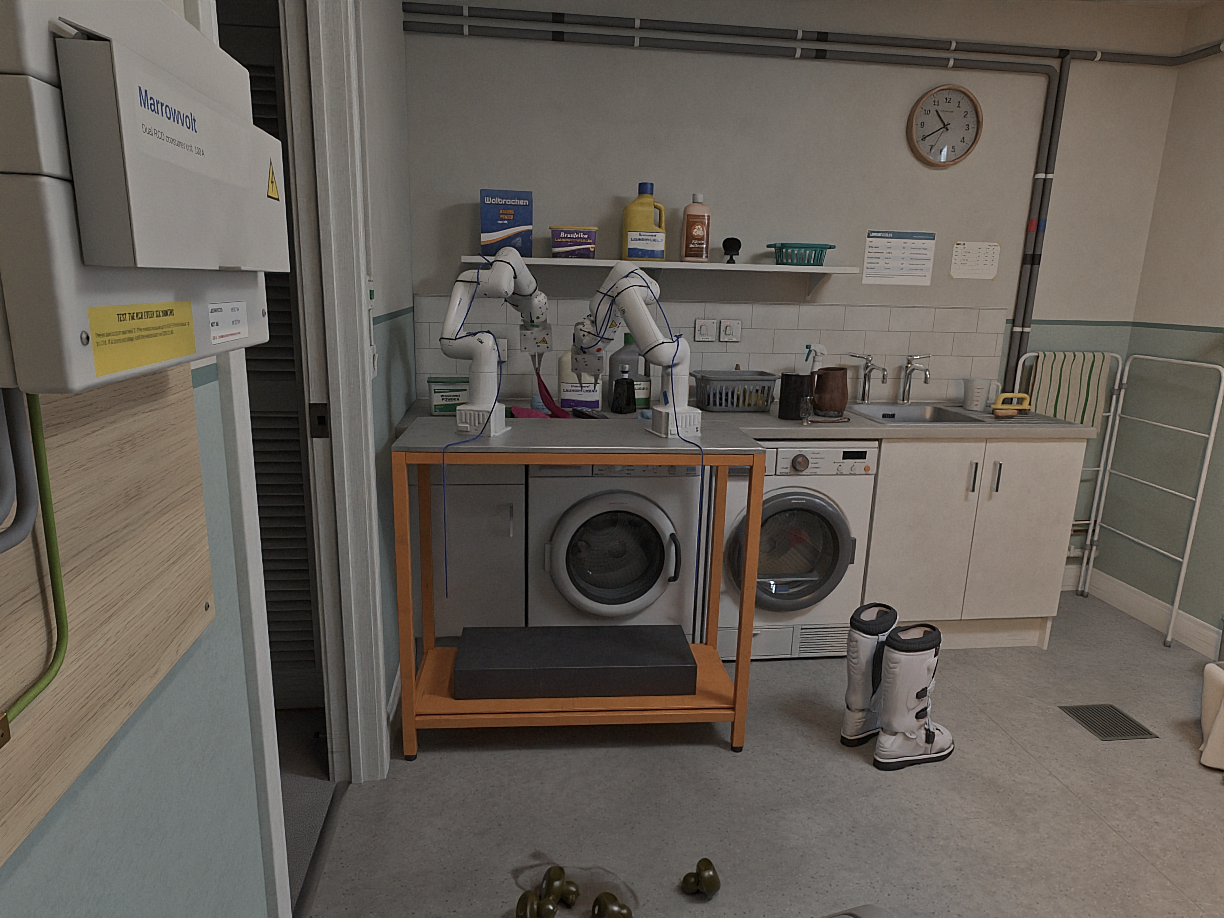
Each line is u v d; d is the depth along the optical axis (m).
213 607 0.883
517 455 2.044
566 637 2.476
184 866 0.848
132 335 0.491
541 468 2.556
